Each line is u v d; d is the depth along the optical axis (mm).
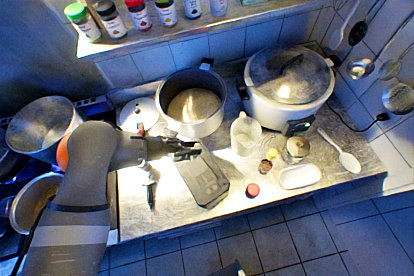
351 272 1492
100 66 1013
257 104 926
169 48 1018
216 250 1624
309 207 1708
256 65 951
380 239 1568
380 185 983
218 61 1171
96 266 401
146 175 1018
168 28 711
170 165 1031
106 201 454
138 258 1645
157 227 904
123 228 914
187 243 1664
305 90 854
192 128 976
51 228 384
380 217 1633
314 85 862
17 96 1053
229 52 1131
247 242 1631
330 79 883
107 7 616
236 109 1149
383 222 1617
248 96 947
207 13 731
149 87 1189
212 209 919
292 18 1032
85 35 673
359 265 1506
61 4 750
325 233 1613
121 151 508
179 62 1111
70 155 423
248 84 913
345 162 960
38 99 990
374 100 914
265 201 915
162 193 971
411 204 1660
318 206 1648
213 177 811
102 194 438
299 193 917
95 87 1118
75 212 399
